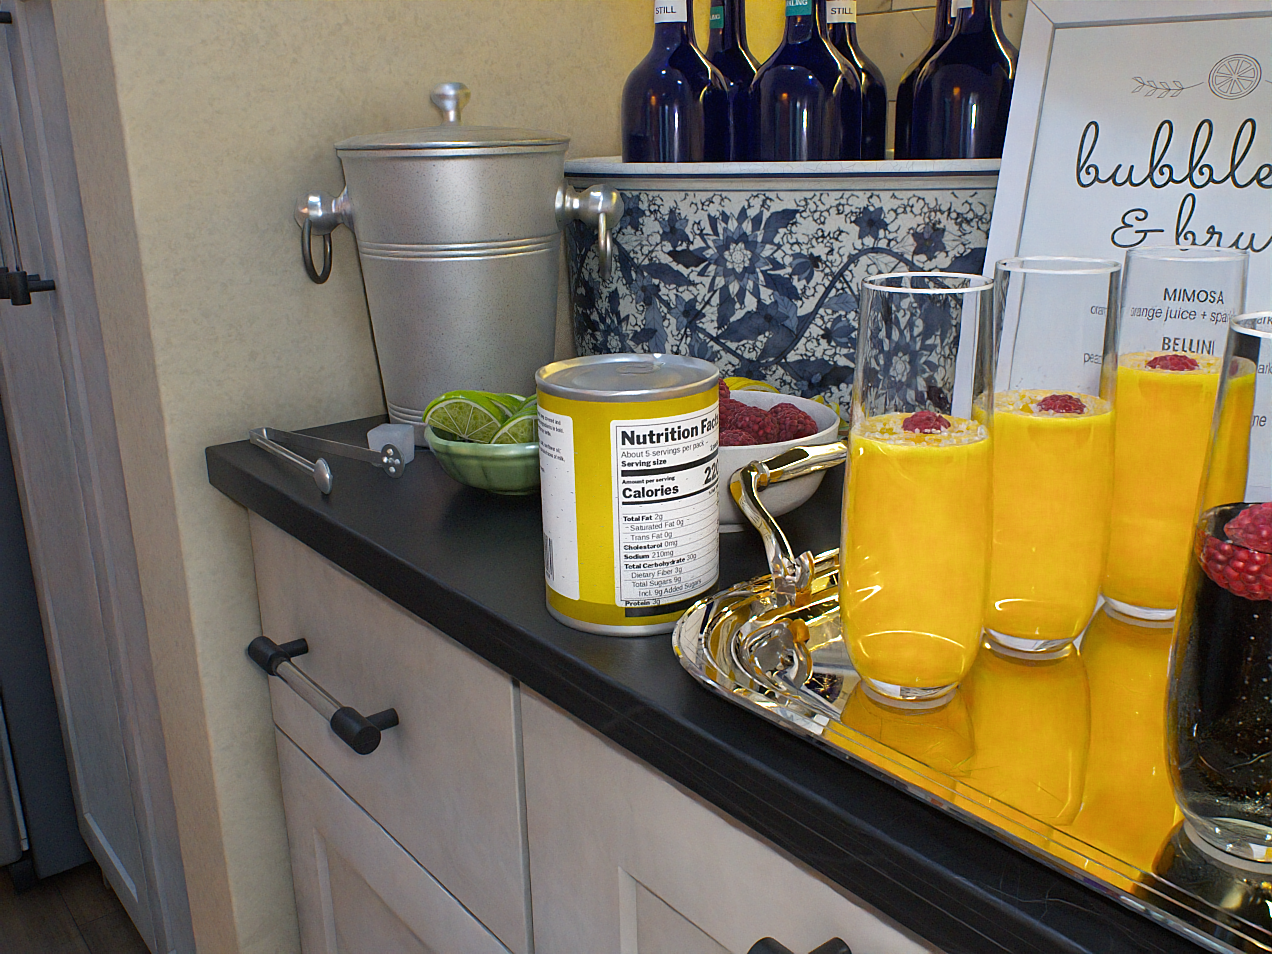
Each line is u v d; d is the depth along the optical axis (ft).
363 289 3.064
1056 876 1.199
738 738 1.479
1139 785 1.332
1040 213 2.463
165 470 2.895
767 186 2.704
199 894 3.492
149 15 2.613
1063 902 1.160
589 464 1.709
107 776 5.247
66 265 4.024
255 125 2.806
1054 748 1.413
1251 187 2.271
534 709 1.991
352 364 3.089
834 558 1.923
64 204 3.886
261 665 2.731
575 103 3.341
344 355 3.070
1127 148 2.393
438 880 2.481
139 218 2.691
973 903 1.187
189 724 3.194
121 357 3.012
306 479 2.600
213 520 2.947
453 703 2.236
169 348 2.792
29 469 5.286
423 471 2.638
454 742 2.266
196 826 3.357
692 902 1.728
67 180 3.796
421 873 2.526
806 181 2.667
